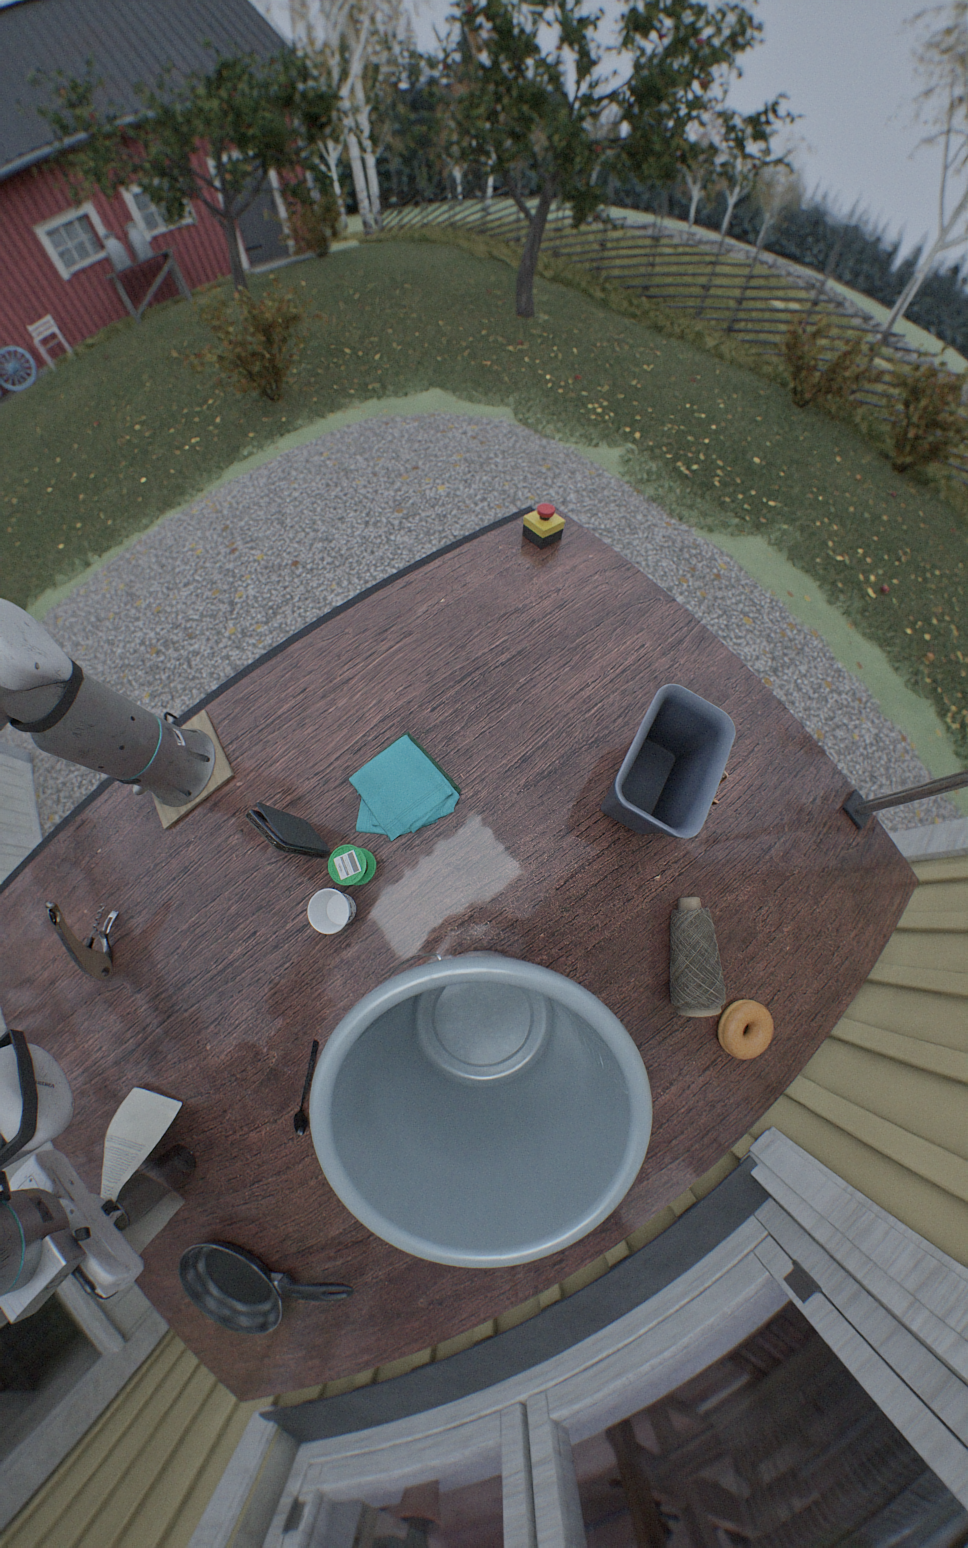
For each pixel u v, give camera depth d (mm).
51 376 2969
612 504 2014
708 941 443
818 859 533
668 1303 289
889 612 1773
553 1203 222
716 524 1981
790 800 568
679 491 2090
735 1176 384
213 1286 296
